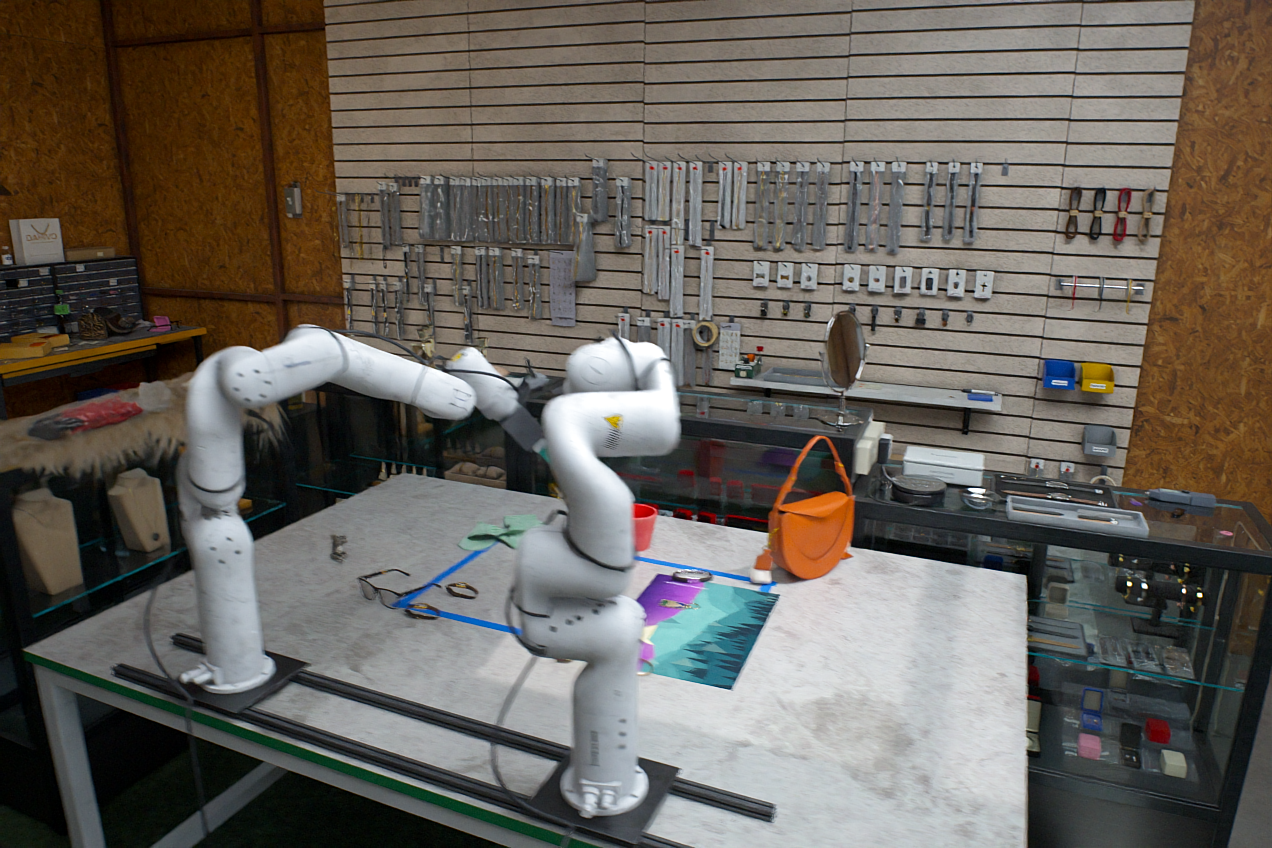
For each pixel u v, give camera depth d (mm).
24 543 2273
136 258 4840
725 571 2102
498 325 4178
